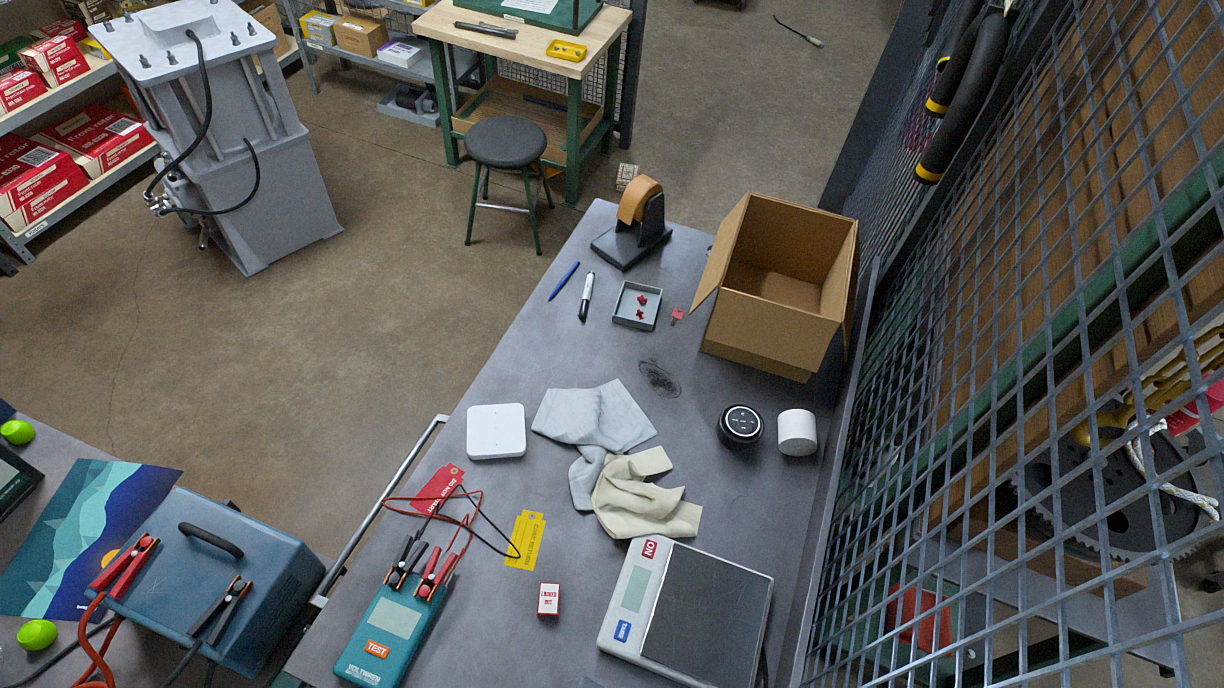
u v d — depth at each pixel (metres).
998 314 0.777
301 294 2.522
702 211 3.005
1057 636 1.257
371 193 2.919
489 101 2.998
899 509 1.128
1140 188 0.566
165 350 2.315
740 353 1.301
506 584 1.018
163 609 0.960
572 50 2.457
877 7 4.513
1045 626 1.926
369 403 2.239
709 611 0.974
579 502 1.099
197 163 2.165
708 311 1.410
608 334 1.349
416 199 2.916
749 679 0.920
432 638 0.962
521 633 0.975
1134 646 0.388
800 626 0.929
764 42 4.075
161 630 0.943
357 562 1.023
